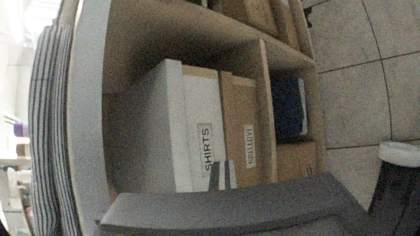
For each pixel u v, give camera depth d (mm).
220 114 390
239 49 514
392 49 564
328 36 791
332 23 769
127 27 360
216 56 578
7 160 1191
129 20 336
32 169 157
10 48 3298
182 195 78
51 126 182
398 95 557
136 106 419
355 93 709
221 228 58
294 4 750
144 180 392
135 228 59
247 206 66
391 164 482
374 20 610
